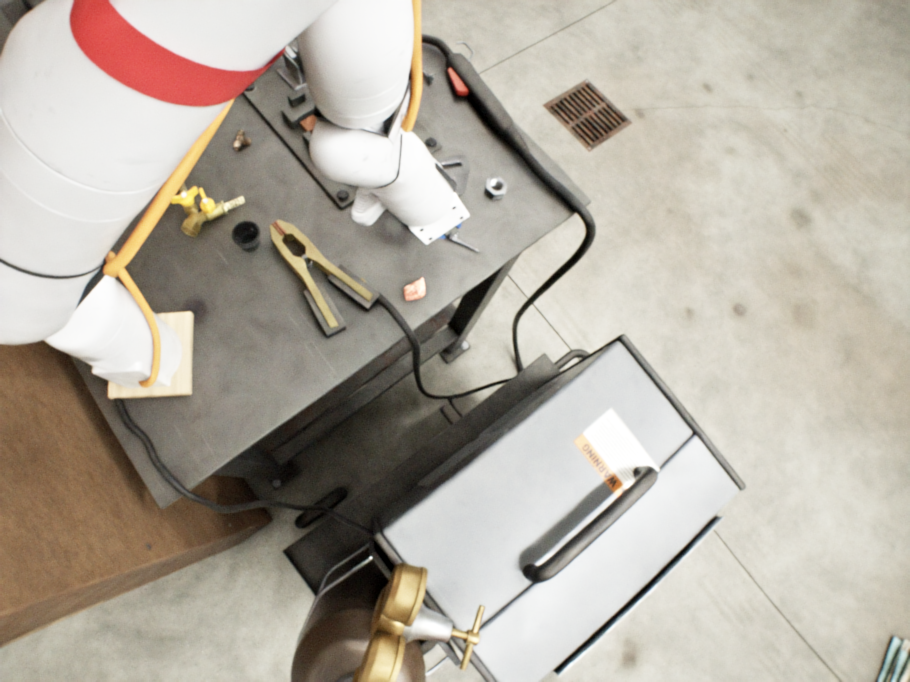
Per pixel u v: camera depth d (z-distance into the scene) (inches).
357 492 57.32
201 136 10.40
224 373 26.50
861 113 74.43
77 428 25.46
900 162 72.06
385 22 9.92
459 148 30.51
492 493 25.38
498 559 24.53
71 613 21.21
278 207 29.11
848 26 79.24
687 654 53.05
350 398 52.17
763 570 55.65
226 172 29.66
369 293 26.89
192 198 27.73
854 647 53.61
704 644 53.36
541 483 25.56
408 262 28.40
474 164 30.23
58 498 19.44
